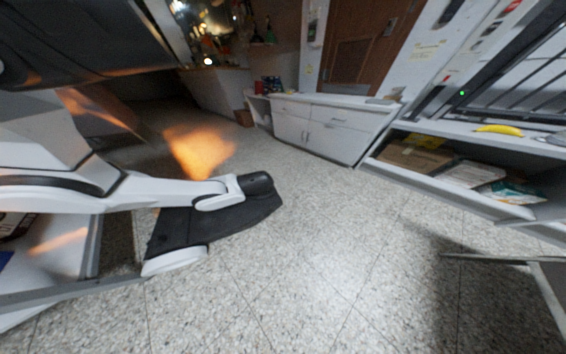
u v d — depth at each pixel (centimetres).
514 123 65.5
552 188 62.5
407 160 83.8
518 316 43.2
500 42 57.1
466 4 51.2
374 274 52.4
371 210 77.4
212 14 149.1
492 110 59.0
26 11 12.3
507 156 77.3
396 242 62.5
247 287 49.3
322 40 89.7
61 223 49.6
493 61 50.9
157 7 191.3
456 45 58.4
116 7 14.0
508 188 60.8
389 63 75.9
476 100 71.3
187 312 44.1
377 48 75.0
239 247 60.8
